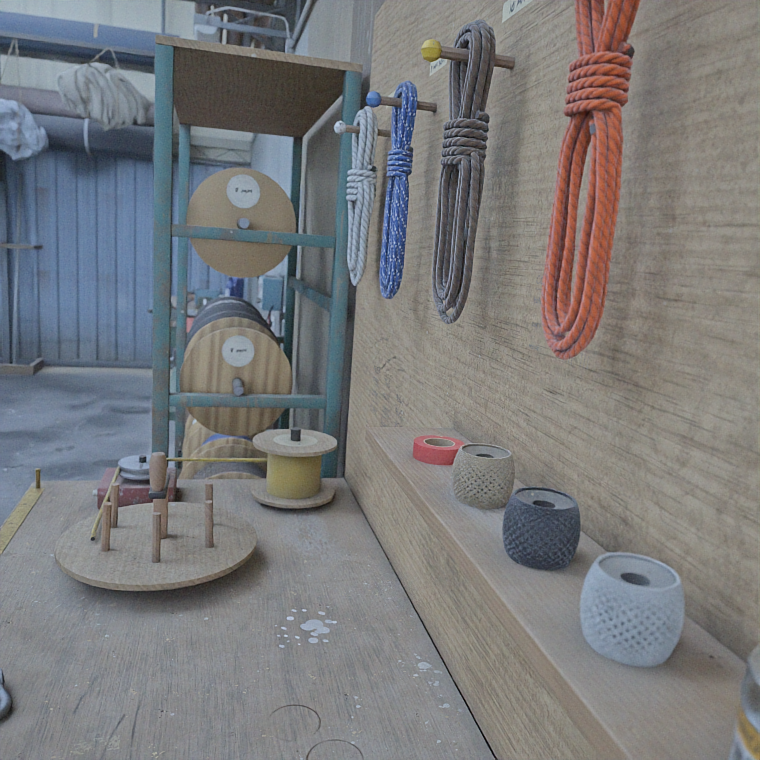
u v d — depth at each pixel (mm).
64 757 767
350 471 1689
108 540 1146
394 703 900
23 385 6320
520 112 794
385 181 1415
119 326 7419
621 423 585
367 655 1001
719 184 478
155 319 1668
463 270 821
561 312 580
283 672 947
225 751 794
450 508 670
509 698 784
